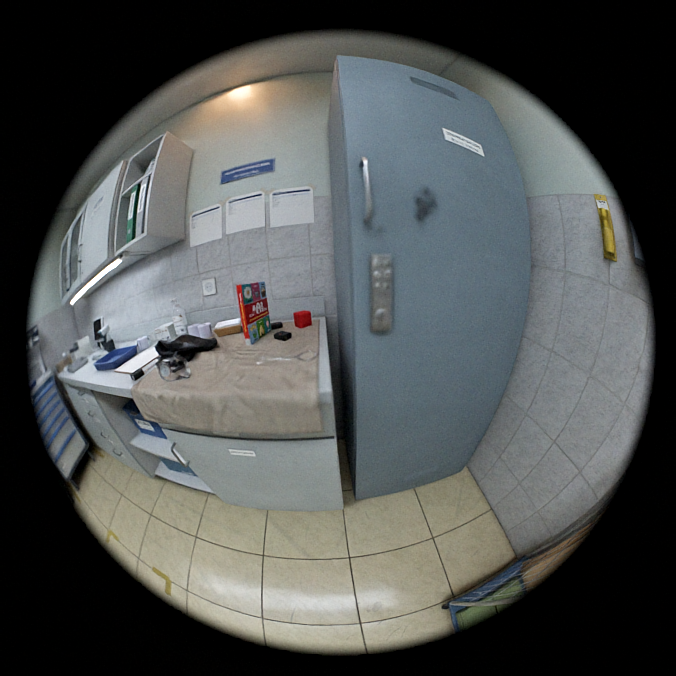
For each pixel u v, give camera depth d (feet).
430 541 1.689
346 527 2.194
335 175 1.626
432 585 0.859
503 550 0.893
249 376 1.395
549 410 1.331
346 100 0.677
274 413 1.223
